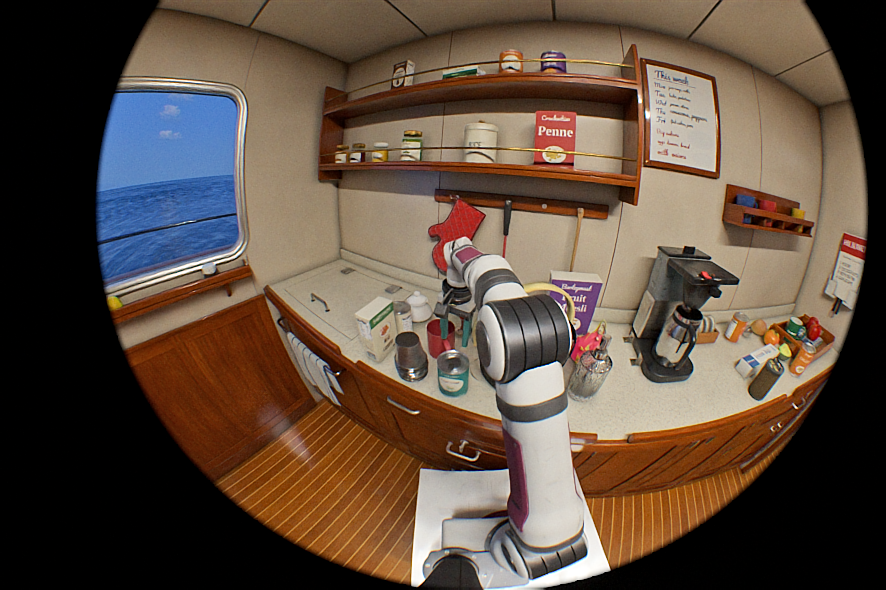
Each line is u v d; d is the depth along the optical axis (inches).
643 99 21.93
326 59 31.17
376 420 22.79
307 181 34.19
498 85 23.57
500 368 5.08
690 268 15.13
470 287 9.29
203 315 13.18
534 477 3.20
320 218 38.08
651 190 23.70
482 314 6.47
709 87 17.49
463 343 18.40
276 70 22.28
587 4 18.53
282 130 27.07
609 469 11.20
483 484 9.39
